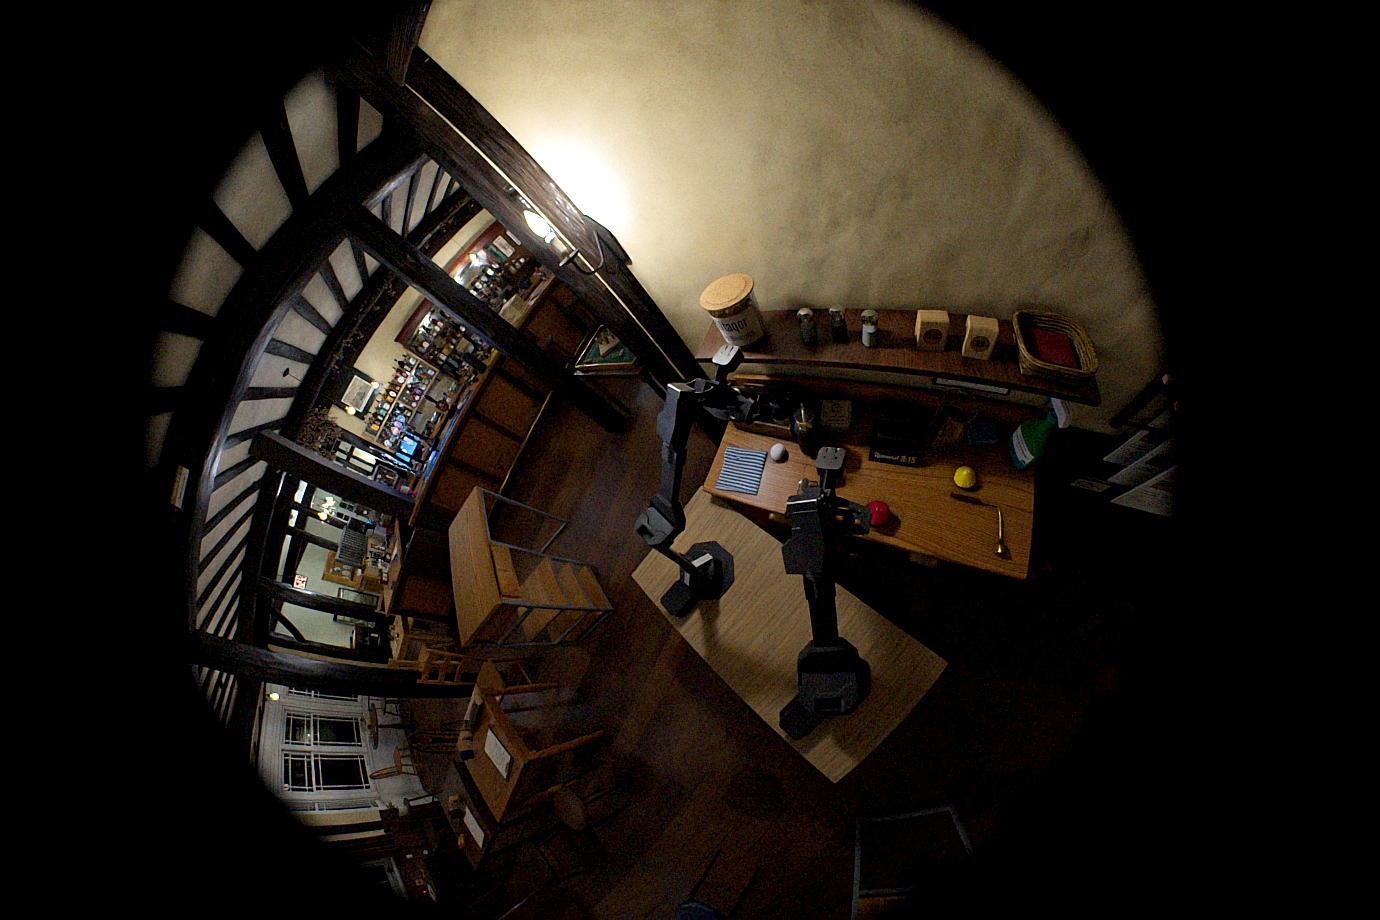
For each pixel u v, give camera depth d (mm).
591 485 2709
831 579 346
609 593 2074
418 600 2659
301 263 695
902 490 656
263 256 510
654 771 1245
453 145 428
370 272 2175
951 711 686
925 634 948
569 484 2901
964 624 850
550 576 1828
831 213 399
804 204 409
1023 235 200
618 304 958
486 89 295
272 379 1242
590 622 1967
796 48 162
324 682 922
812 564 352
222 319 425
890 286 467
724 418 556
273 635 1901
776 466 907
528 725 1840
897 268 422
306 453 1718
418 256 1224
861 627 622
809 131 278
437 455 2778
